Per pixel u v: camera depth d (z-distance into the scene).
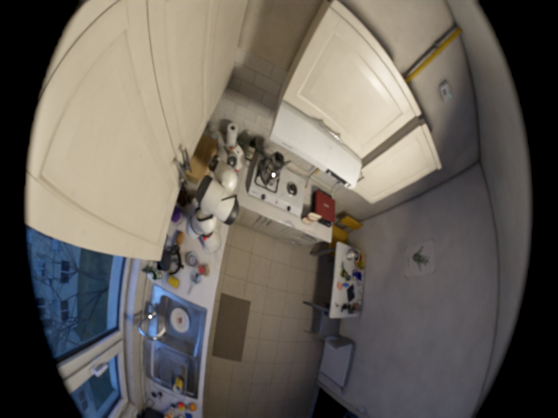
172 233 1.025
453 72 0.287
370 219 2.127
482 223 0.419
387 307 1.416
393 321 1.259
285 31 0.625
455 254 0.723
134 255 0.307
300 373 1.933
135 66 0.142
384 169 0.858
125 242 0.255
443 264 0.850
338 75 0.515
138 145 0.250
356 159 0.836
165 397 0.582
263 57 0.780
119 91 0.128
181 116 0.448
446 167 0.843
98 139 0.110
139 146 0.255
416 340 0.870
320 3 0.452
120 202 0.219
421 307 0.970
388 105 0.523
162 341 0.775
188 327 1.006
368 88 0.507
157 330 0.780
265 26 0.613
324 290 2.483
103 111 0.104
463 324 0.389
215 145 1.219
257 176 1.277
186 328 0.997
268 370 1.777
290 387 1.802
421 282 1.072
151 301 0.811
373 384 1.094
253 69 0.859
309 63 0.510
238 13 0.481
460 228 0.709
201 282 1.043
